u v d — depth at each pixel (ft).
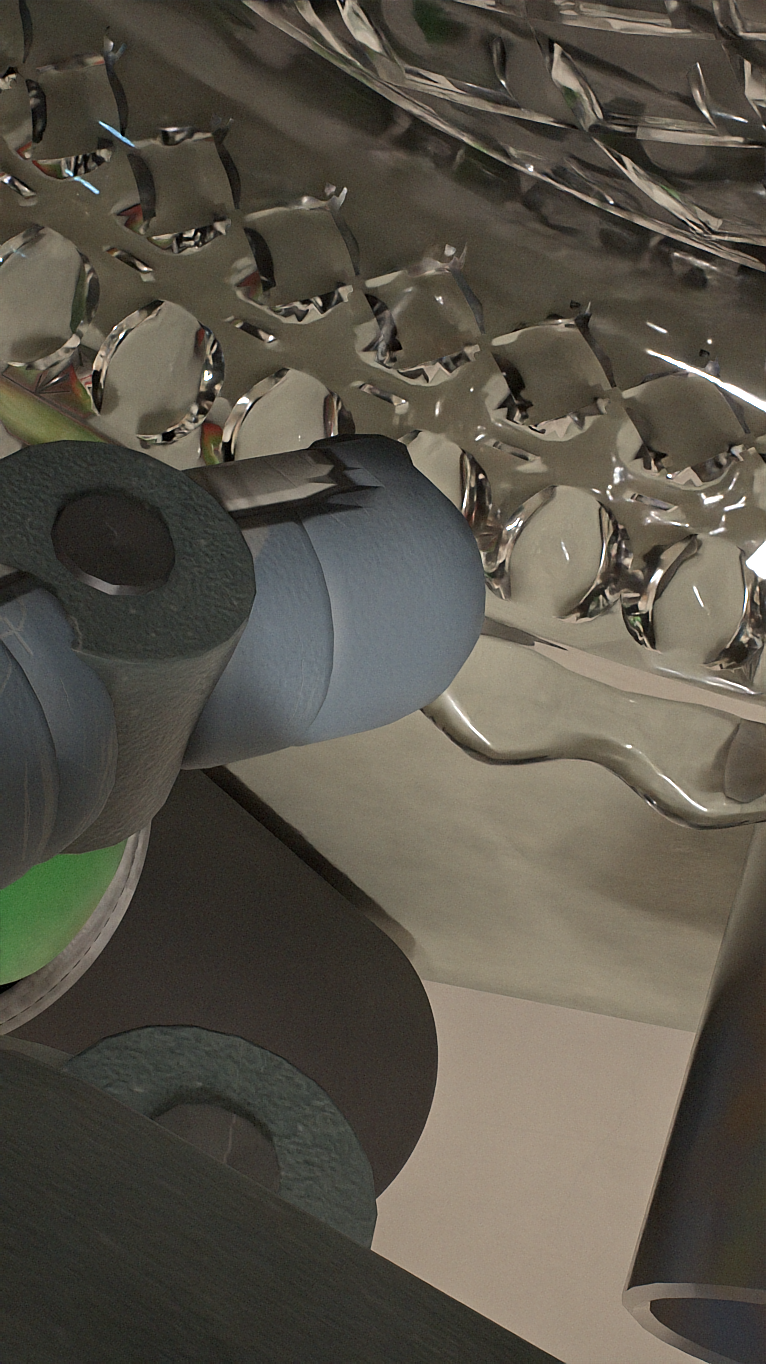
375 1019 2.074
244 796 2.060
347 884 2.181
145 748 0.571
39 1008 1.783
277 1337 0.177
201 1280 0.179
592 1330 2.298
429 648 0.599
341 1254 0.201
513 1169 2.357
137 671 0.553
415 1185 2.372
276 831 2.112
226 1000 1.907
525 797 1.908
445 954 2.278
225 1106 0.460
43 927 1.470
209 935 1.876
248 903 1.919
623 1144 2.343
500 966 2.268
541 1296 2.317
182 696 0.564
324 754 1.936
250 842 1.952
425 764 1.902
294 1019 1.977
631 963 2.171
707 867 1.936
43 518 0.566
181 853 1.844
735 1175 1.472
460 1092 2.390
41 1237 0.170
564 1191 2.341
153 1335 0.165
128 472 0.580
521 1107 2.373
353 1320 0.188
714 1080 1.515
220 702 0.578
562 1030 2.387
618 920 2.087
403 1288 0.201
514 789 1.900
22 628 0.545
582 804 1.891
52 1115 0.195
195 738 0.584
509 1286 2.326
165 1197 0.191
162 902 1.826
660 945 2.114
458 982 2.339
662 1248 1.494
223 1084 0.462
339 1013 2.027
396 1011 2.108
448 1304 0.204
